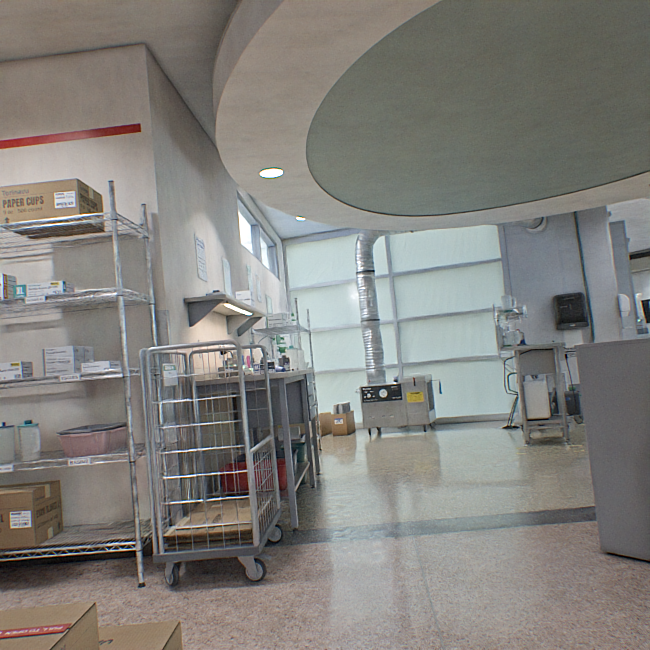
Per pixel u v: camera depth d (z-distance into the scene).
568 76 3.402
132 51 3.443
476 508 3.596
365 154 4.359
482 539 2.996
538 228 7.603
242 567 2.923
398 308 8.370
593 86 3.569
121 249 3.380
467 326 8.068
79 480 3.319
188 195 4.053
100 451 2.889
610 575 2.385
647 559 2.475
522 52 3.072
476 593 2.336
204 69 3.793
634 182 5.848
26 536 2.904
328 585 2.574
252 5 2.662
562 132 4.299
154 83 3.549
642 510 2.483
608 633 1.919
